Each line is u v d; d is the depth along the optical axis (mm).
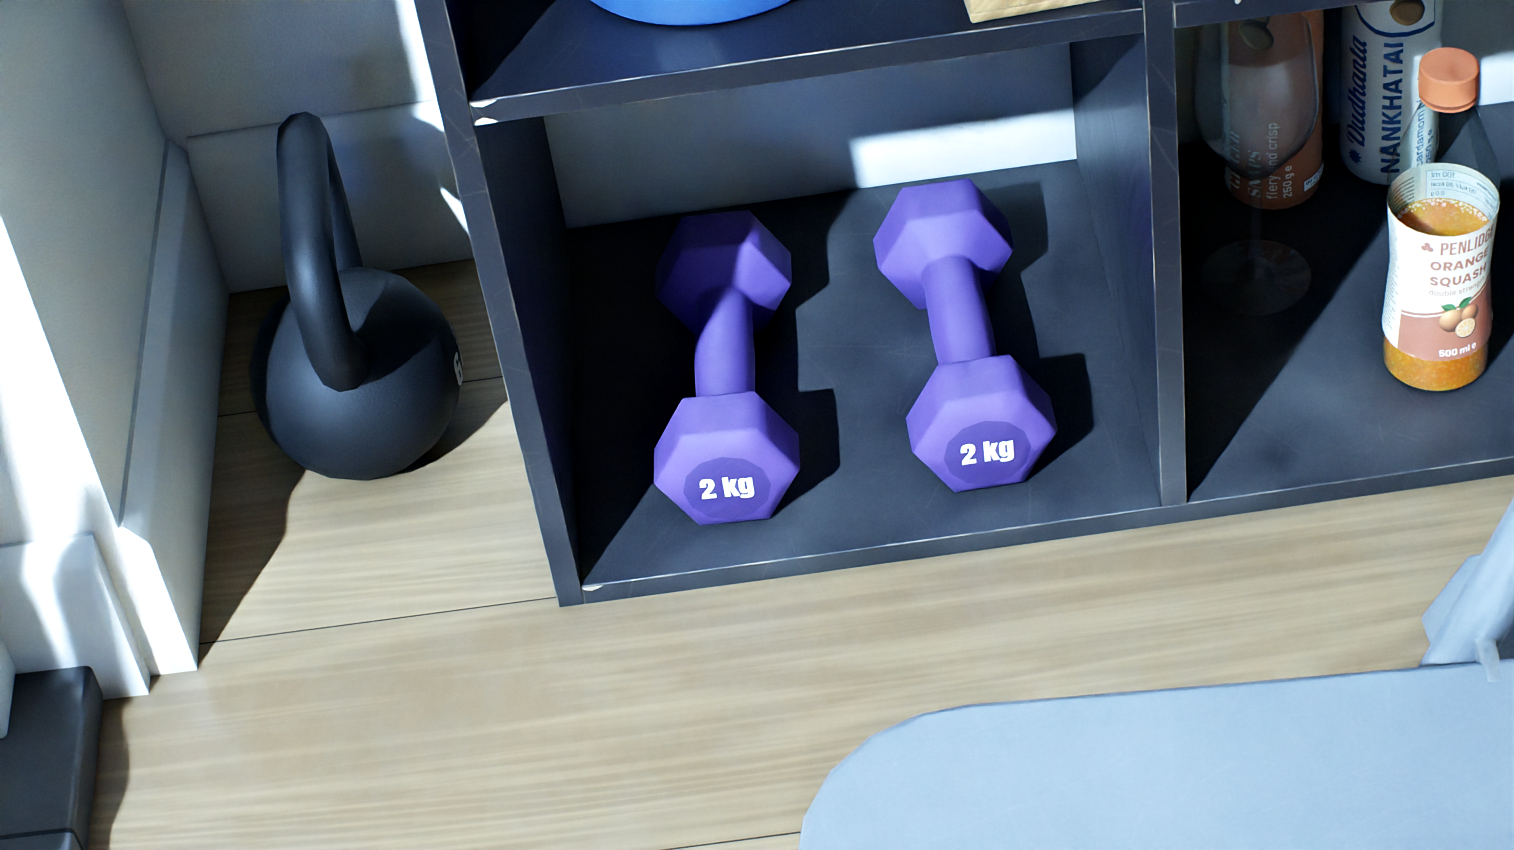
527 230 1615
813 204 1860
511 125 1604
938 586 1631
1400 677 977
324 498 1742
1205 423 1676
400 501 1732
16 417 1511
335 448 1691
